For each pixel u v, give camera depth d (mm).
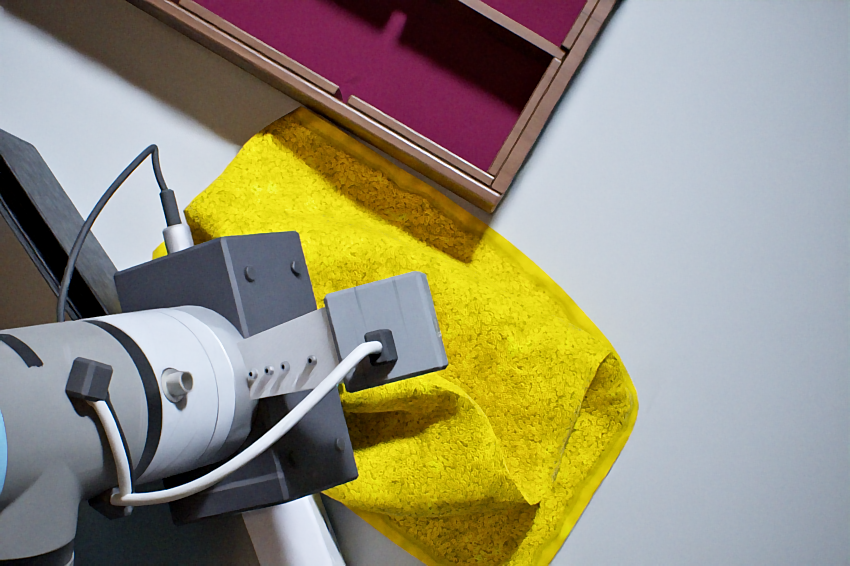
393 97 747
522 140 710
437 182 748
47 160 752
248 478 595
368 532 748
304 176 740
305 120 734
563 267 751
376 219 744
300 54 747
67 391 500
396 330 541
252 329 593
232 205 712
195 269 599
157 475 558
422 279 543
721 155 752
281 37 748
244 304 592
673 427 749
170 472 565
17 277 751
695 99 753
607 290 751
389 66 747
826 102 753
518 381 710
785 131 753
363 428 709
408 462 702
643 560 748
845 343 750
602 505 749
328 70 747
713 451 749
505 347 710
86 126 753
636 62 754
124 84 753
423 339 540
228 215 708
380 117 711
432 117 747
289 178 737
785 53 754
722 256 751
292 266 622
